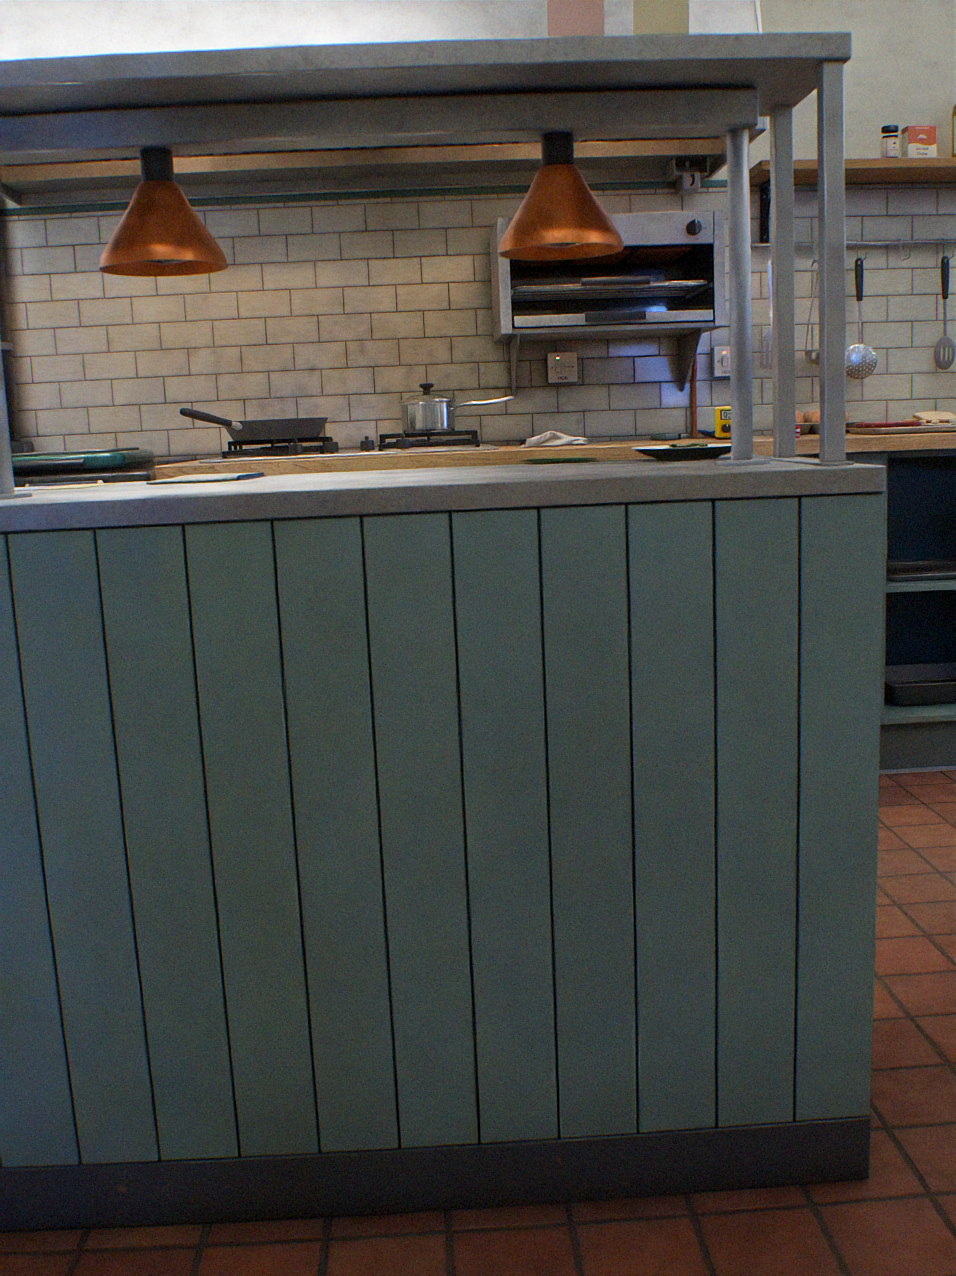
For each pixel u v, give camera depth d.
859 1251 1.406
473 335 3.548
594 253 1.560
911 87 3.488
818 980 1.493
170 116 1.429
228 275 3.488
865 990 1.498
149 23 2.863
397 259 3.501
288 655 1.393
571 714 1.420
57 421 3.536
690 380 3.598
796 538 1.396
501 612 1.396
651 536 1.389
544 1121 1.509
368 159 3.289
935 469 3.665
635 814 1.445
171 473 2.961
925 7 3.450
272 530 1.376
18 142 1.425
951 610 3.743
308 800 1.424
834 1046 1.509
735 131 1.477
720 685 1.422
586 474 1.457
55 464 2.992
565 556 1.388
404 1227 1.492
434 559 1.382
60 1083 1.472
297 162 3.282
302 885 1.442
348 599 1.386
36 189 3.371
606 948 1.473
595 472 1.503
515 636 1.401
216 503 1.357
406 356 3.550
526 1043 1.490
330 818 1.429
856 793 1.453
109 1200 1.500
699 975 1.484
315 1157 1.501
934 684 3.295
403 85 1.401
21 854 1.420
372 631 1.393
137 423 3.548
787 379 1.616
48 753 1.401
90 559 1.365
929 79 3.486
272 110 1.433
